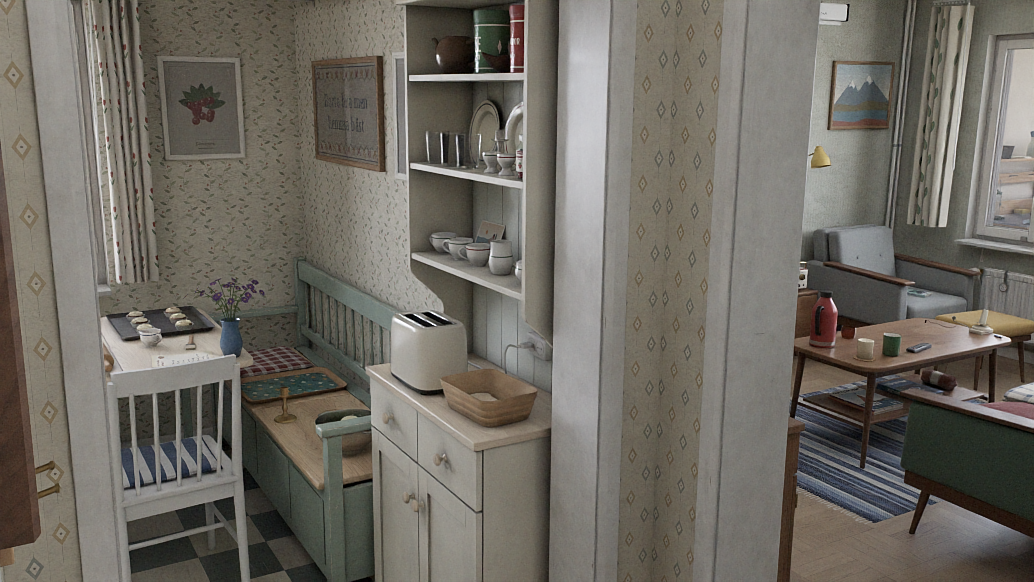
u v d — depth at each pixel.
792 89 1.959
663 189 2.127
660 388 2.228
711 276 2.013
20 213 1.475
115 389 2.757
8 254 0.716
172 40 4.130
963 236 6.353
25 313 1.505
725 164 1.942
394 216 3.560
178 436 2.917
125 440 4.351
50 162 1.471
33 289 1.504
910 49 6.494
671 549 2.254
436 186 2.871
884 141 6.646
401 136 3.384
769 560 2.208
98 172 3.945
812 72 1.979
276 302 4.593
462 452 2.361
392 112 3.476
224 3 4.211
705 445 2.087
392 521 2.871
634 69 2.007
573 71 2.101
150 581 3.278
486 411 2.349
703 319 2.069
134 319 3.808
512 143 2.652
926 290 6.191
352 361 3.976
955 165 6.353
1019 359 5.614
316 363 4.316
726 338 2.007
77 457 1.575
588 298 2.139
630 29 1.982
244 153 4.354
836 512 3.861
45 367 1.535
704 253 2.044
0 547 0.751
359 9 3.658
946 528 3.735
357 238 3.937
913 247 6.698
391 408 2.763
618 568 2.278
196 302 4.396
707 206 2.021
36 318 1.515
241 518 3.091
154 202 4.217
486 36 2.407
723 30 1.909
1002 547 3.588
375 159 3.627
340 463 2.969
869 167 6.618
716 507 2.090
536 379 2.705
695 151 2.037
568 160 2.154
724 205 1.957
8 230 0.714
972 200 6.312
